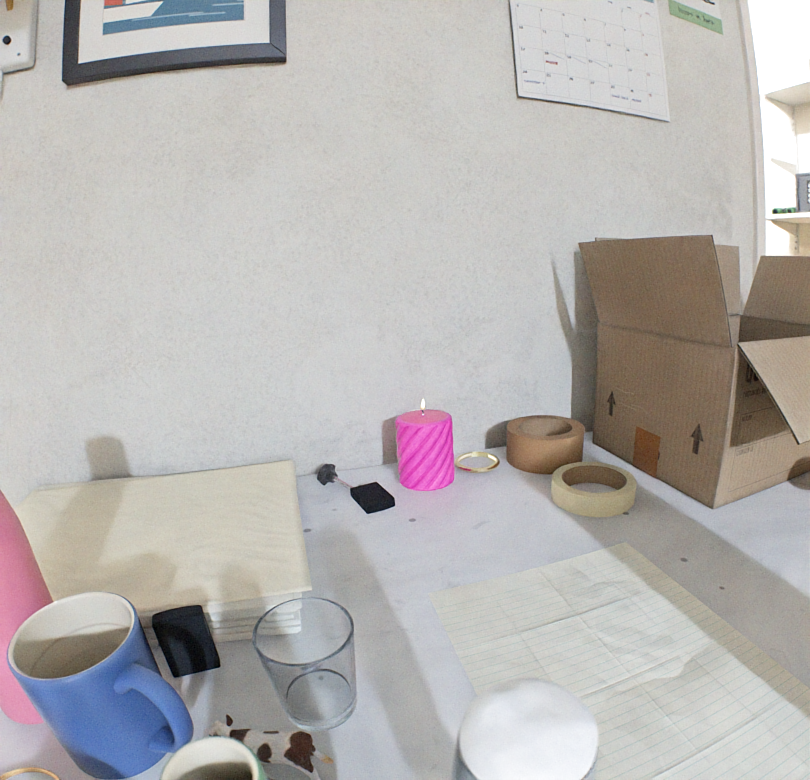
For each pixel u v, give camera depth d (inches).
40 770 7.62
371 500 21.50
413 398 27.17
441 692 11.20
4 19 15.43
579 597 14.53
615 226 27.87
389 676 11.85
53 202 19.58
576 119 25.54
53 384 21.71
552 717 4.32
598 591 14.70
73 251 20.50
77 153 19.32
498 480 23.95
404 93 22.86
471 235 25.74
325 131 22.41
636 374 23.27
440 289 26.04
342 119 22.46
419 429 22.52
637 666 11.24
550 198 26.36
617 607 13.78
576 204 26.86
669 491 21.04
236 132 21.29
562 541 17.98
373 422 26.90
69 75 17.52
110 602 9.82
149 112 19.83
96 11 17.04
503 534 18.90
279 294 23.92
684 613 12.96
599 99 25.22
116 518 18.06
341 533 19.65
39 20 16.68
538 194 26.12
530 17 22.94
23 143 18.30
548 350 28.67
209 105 20.56
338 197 23.46
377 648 12.97
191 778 4.43
